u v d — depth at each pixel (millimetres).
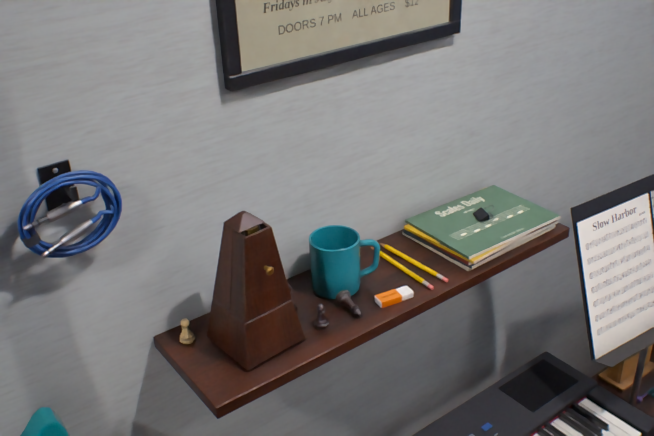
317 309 1097
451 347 1629
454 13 1221
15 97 857
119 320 1062
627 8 1557
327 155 1190
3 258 921
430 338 1565
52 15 848
